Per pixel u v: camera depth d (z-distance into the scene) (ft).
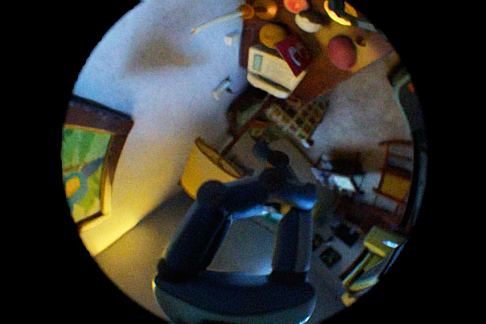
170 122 1.348
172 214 3.535
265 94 3.092
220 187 0.179
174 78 0.849
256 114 2.149
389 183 1.231
